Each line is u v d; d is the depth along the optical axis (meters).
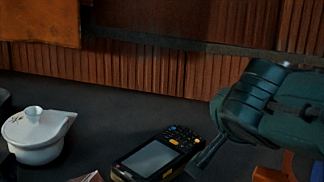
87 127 0.939
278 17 0.919
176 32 0.964
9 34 0.927
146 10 0.956
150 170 0.815
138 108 0.990
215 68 0.982
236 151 0.899
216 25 0.940
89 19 0.991
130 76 1.033
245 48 0.951
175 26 0.959
